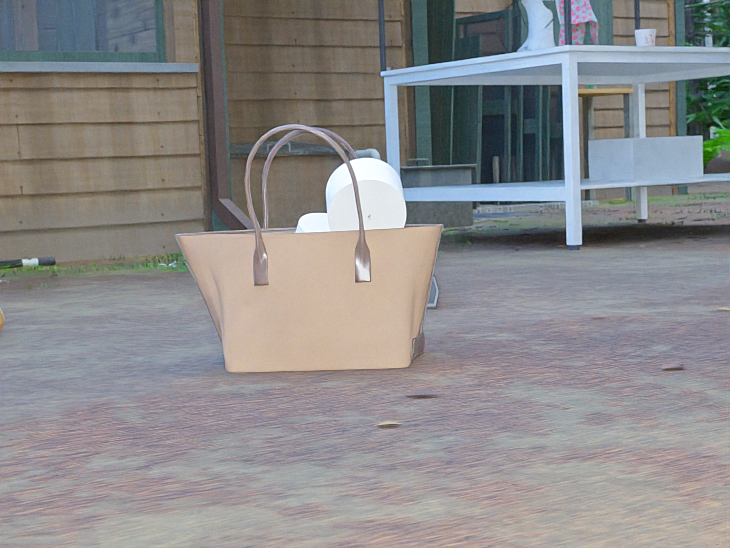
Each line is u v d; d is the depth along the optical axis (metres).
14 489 1.527
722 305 3.049
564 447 1.629
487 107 9.347
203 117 5.860
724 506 1.332
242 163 6.363
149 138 5.736
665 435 1.676
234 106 7.007
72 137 5.555
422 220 6.796
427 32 8.358
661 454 1.571
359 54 7.399
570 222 5.019
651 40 5.430
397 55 7.532
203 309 3.419
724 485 1.415
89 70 5.554
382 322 2.307
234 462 1.620
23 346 2.817
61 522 1.373
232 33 6.978
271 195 6.454
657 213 7.763
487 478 1.487
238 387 2.175
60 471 1.610
